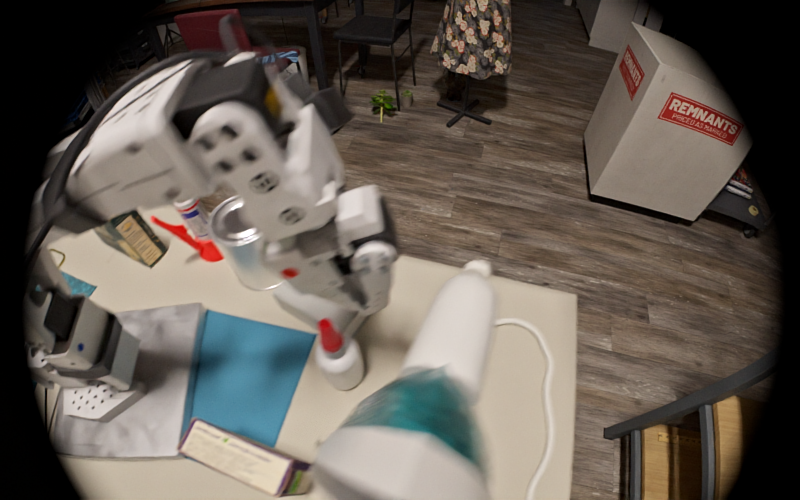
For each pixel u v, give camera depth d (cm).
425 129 209.6
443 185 181.1
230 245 31.0
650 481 87.9
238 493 26.9
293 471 22.6
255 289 37.7
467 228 164.5
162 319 33.9
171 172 10.3
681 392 120.8
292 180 11.9
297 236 16.3
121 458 26.4
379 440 8.6
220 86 10.2
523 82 250.0
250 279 36.0
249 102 10.1
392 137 204.4
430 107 224.5
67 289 21.1
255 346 34.2
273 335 34.9
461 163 191.5
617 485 104.0
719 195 163.5
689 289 147.2
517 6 369.0
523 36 308.2
